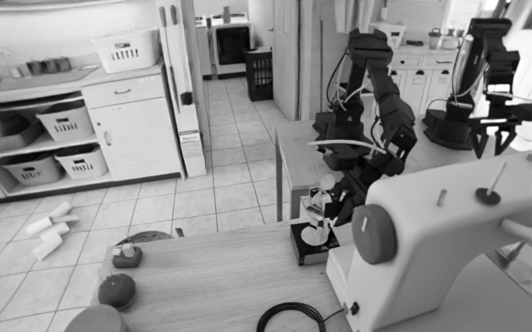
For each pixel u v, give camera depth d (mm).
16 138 1728
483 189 286
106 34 1834
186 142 2027
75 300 1266
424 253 270
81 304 1248
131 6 1888
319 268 562
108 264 577
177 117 1920
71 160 1919
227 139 2770
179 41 1646
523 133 2611
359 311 395
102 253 1543
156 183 2162
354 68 748
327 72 2520
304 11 2179
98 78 1585
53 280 1366
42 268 1435
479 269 437
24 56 1891
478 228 271
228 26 4362
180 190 2071
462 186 304
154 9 1938
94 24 1892
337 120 929
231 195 2000
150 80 1691
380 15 2301
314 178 816
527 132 2572
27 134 1814
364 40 629
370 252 294
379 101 513
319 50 2390
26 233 1685
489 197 273
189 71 1765
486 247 302
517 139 2610
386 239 277
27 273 1406
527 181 302
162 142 1943
